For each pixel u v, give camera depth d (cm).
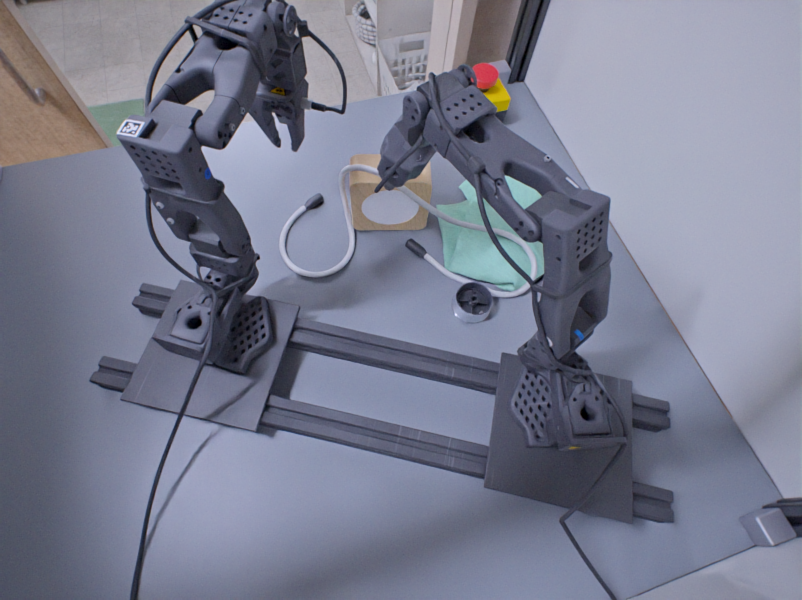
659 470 52.5
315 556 47.3
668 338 59.6
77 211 63.9
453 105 37.1
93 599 45.0
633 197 61.6
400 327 58.6
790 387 47.5
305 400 54.1
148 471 50.0
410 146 44.9
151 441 51.4
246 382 51.0
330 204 66.4
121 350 55.7
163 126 34.5
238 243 43.1
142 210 64.5
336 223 65.0
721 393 56.1
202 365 44.3
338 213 65.8
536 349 44.8
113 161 67.9
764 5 40.7
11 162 96.5
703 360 57.4
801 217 42.2
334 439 49.5
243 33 39.7
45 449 50.6
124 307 58.1
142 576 45.9
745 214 47.2
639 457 53.0
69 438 51.1
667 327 60.3
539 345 42.1
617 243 65.7
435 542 48.3
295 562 47.0
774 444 51.1
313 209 65.9
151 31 213.1
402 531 48.6
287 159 69.6
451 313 59.8
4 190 64.9
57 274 59.7
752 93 43.5
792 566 41.0
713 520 50.5
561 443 45.0
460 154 37.0
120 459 50.4
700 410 55.7
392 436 50.3
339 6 227.5
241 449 51.4
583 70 64.6
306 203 65.0
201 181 36.4
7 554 46.3
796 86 39.9
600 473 48.5
